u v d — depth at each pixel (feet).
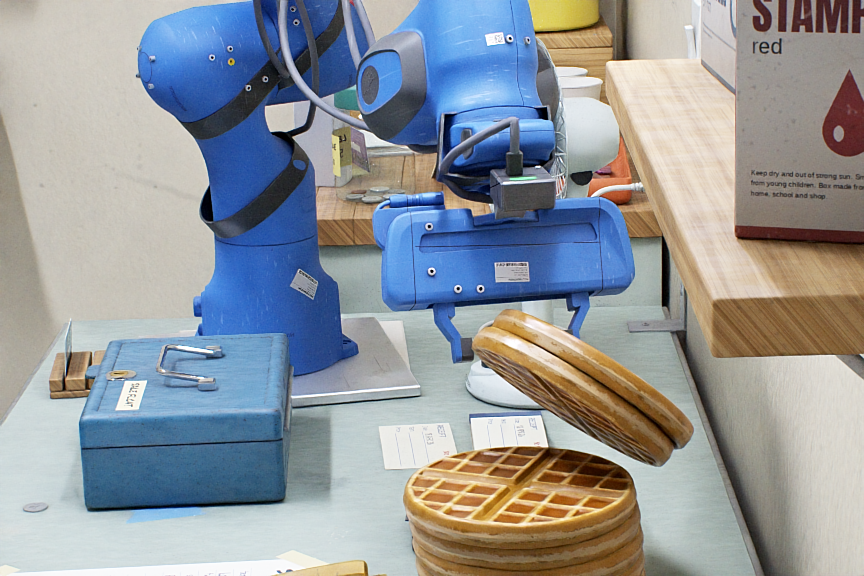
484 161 5.312
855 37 2.147
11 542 5.858
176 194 11.174
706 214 2.363
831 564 4.664
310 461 6.434
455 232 5.351
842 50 2.155
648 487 6.124
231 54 6.826
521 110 5.354
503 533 4.885
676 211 2.385
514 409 6.865
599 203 5.389
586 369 4.988
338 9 7.013
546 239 5.386
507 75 5.371
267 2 6.995
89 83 11.023
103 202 11.191
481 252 5.343
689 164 2.634
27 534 5.913
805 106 2.183
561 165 6.788
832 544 4.644
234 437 6.023
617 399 5.003
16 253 11.271
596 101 6.825
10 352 11.418
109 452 6.020
